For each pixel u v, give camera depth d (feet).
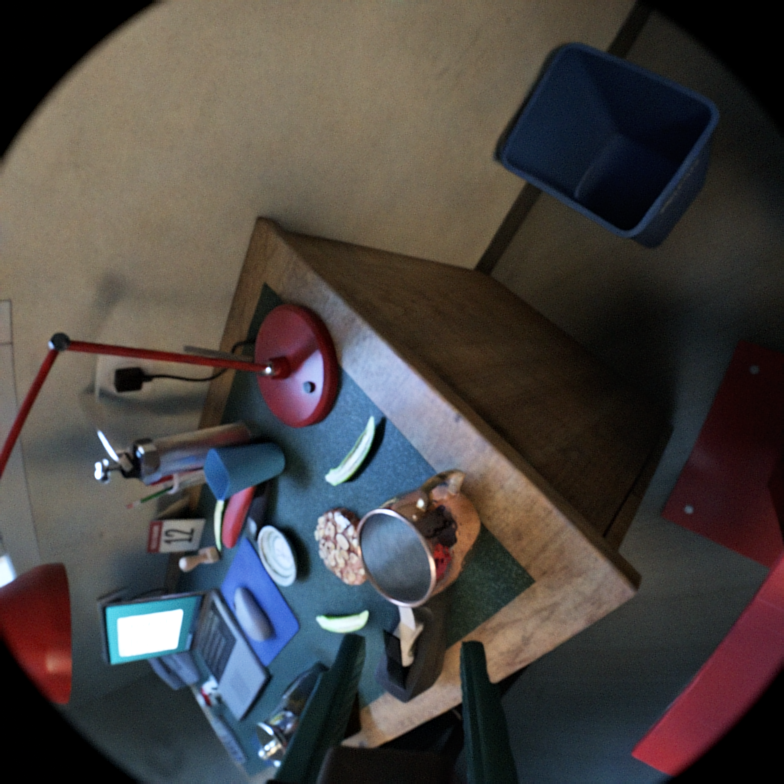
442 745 5.086
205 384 2.436
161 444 1.750
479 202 2.963
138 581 3.441
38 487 2.053
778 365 2.457
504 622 1.316
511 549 1.265
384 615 1.694
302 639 2.166
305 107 1.677
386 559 1.315
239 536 2.191
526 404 1.775
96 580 2.998
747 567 2.733
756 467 2.613
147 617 2.654
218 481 1.889
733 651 0.916
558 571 1.173
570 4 2.092
